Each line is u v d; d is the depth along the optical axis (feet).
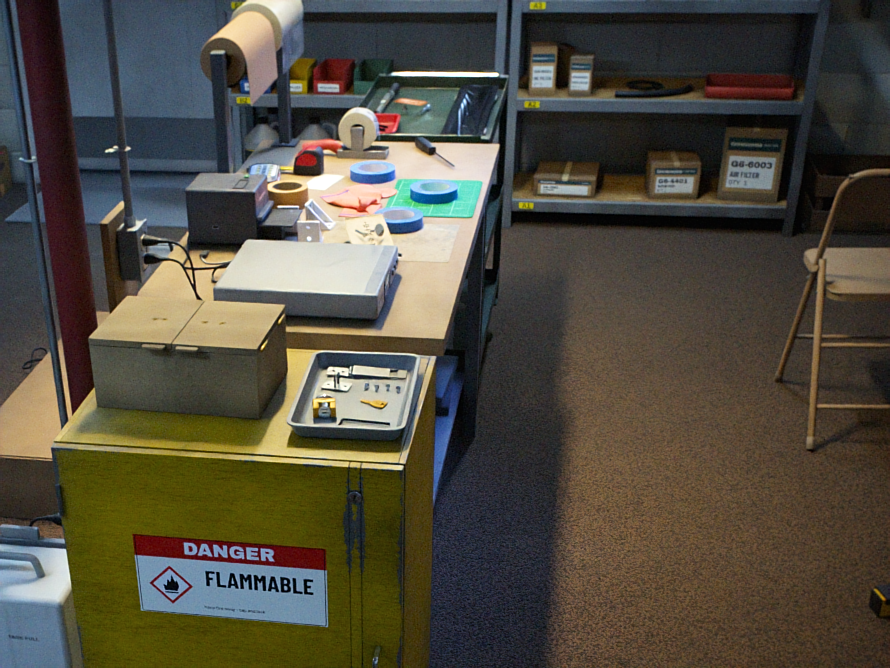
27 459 12.344
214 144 21.609
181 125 21.552
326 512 7.308
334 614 7.662
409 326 8.855
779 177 18.290
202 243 10.339
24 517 12.704
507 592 11.363
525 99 18.215
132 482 7.459
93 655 8.191
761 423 13.809
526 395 14.558
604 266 17.758
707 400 14.300
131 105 21.546
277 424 7.564
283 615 7.735
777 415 13.948
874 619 10.849
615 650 10.620
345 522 7.318
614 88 18.551
